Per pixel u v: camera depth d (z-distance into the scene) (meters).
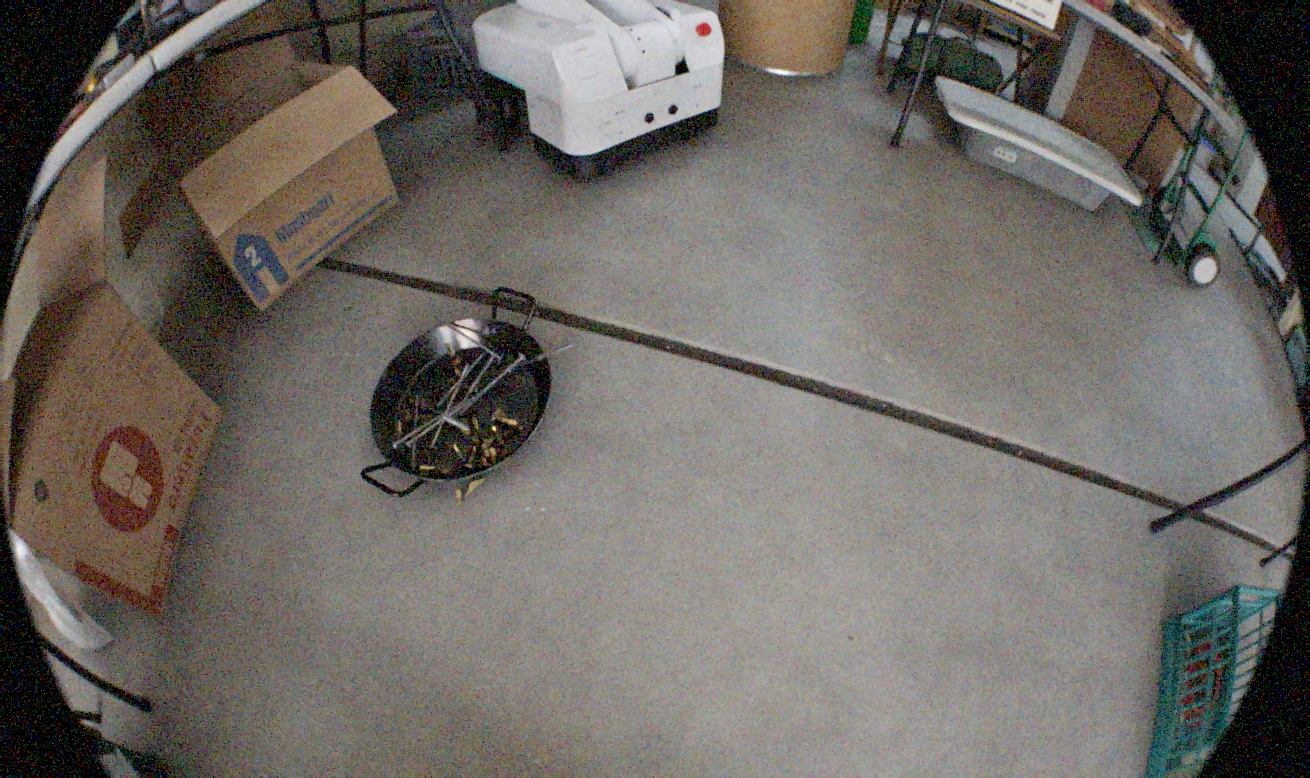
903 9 2.533
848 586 0.731
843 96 1.634
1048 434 0.872
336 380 0.930
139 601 0.576
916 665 0.659
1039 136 1.334
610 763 0.598
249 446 0.845
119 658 0.563
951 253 1.154
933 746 0.589
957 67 1.685
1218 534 0.711
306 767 0.548
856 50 1.977
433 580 0.730
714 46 1.160
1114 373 0.963
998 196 1.331
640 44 1.024
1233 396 0.939
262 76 0.955
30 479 0.336
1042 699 0.603
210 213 0.720
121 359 0.577
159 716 0.527
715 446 0.861
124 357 0.585
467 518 0.787
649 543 0.771
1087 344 1.010
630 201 1.220
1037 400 0.916
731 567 0.751
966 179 1.366
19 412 0.372
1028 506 0.791
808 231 1.169
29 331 0.482
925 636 0.682
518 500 0.806
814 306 1.035
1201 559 0.687
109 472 0.545
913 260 1.129
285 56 0.978
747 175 1.293
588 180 1.273
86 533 0.467
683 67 1.232
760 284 1.066
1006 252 1.175
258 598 0.688
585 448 0.857
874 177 1.322
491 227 1.171
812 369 0.948
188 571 0.695
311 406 0.897
